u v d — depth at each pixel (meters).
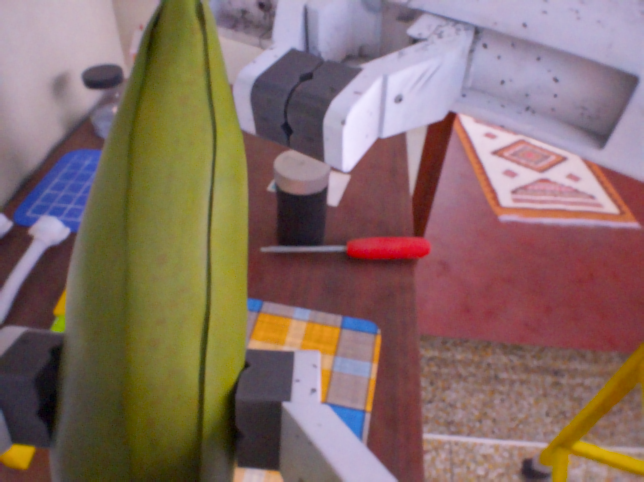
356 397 0.425
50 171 0.656
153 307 0.071
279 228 0.551
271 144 0.732
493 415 1.241
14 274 0.487
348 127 0.098
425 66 0.106
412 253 0.545
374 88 0.102
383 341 0.474
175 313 0.072
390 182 0.673
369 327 0.483
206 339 0.075
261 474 0.370
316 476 0.070
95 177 0.077
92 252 0.073
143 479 0.073
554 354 1.392
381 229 0.598
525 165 2.149
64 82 0.728
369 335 0.476
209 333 0.075
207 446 0.076
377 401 0.425
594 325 1.479
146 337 0.071
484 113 0.128
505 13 0.106
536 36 0.105
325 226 0.563
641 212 1.941
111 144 0.075
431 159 1.003
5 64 0.587
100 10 0.801
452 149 2.222
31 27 0.626
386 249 0.540
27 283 0.505
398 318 0.496
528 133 0.124
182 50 0.075
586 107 0.117
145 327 0.071
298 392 0.080
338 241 0.578
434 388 1.298
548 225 1.842
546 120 0.124
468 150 2.217
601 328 1.470
